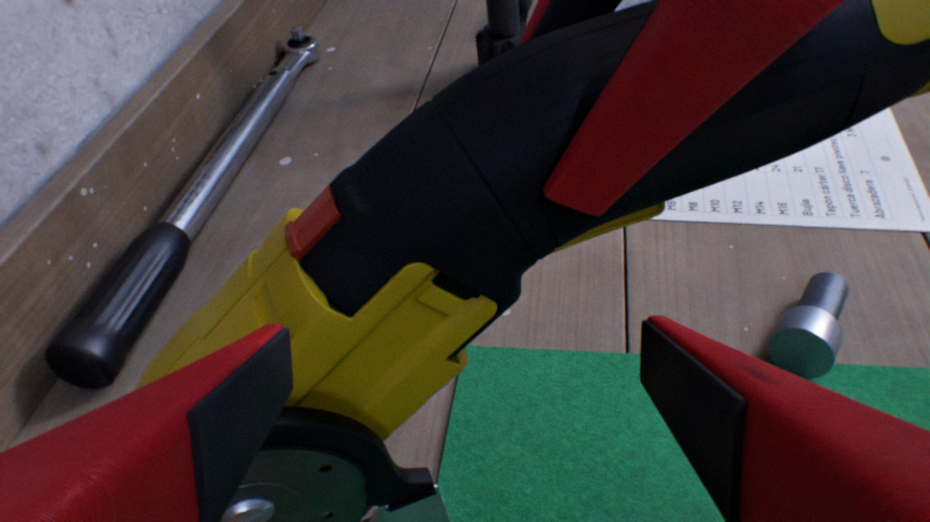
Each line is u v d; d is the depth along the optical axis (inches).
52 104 17.49
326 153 21.63
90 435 2.81
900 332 14.03
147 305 16.18
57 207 15.72
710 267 16.01
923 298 14.60
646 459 12.51
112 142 17.48
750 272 15.75
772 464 2.91
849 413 2.87
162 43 21.82
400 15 28.83
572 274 16.39
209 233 19.29
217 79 22.16
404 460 13.23
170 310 17.15
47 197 15.88
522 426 13.34
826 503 2.47
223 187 19.89
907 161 17.91
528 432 13.22
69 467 2.50
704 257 16.27
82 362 14.54
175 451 3.04
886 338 13.97
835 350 12.71
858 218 16.57
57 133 17.67
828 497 2.46
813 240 16.26
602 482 12.29
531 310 15.69
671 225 17.24
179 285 17.81
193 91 20.87
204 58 21.41
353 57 26.43
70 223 16.11
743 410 3.19
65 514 2.25
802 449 2.68
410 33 27.41
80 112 18.44
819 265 15.65
